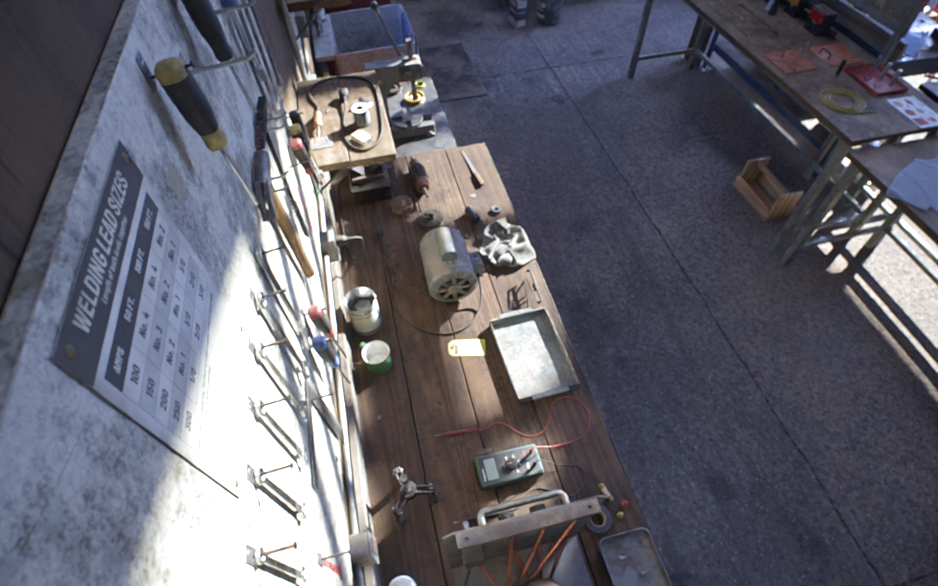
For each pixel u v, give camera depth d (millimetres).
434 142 2385
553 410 1524
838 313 2751
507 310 1748
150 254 422
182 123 564
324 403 1014
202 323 501
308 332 959
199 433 444
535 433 1483
